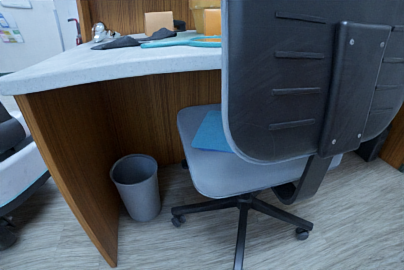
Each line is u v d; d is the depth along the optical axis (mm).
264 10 220
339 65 259
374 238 742
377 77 286
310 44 250
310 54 253
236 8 218
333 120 294
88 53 438
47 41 3492
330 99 286
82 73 308
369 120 346
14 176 655
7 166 631
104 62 318
